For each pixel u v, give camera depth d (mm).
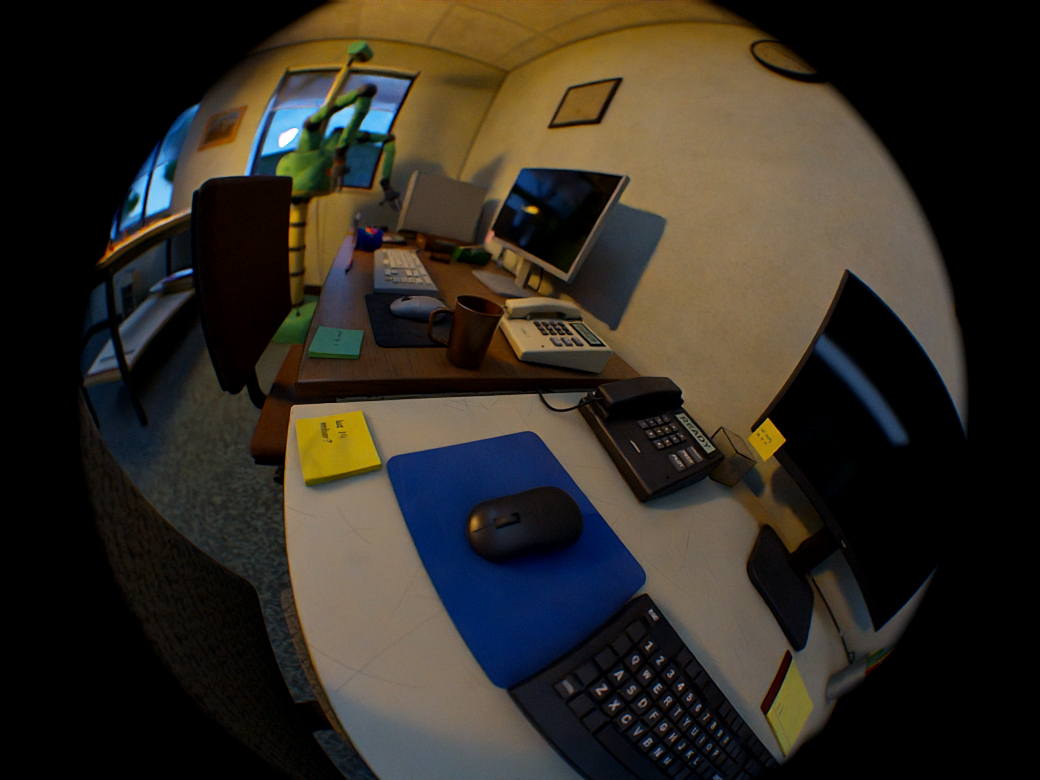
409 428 289
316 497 185
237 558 464
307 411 245
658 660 139
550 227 723
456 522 222
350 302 463
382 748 54
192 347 871
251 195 231
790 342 398
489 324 377
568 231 668
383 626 134
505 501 222
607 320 828
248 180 198
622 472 351
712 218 493
